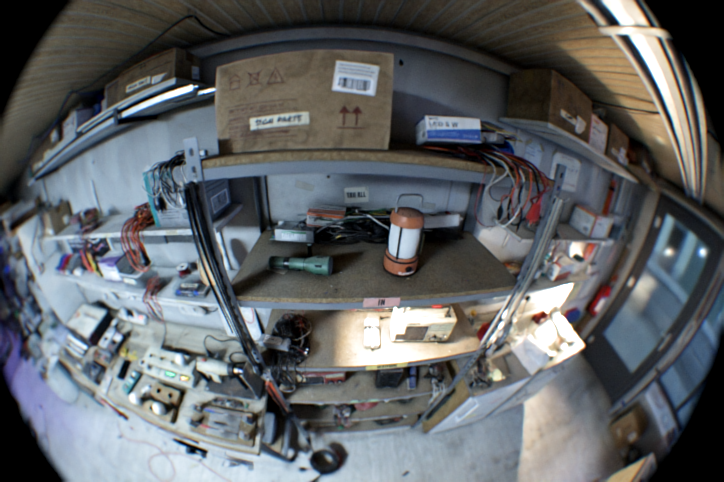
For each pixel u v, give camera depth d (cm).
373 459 112.8
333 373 89.8
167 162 48.7
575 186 83.2
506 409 135.5
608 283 127.0
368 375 100.8
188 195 34.6
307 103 35.5
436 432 129.4
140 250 55.1
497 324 66.7
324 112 36.5
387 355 74.6
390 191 81.5
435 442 121.7
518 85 53.4
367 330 79.9
